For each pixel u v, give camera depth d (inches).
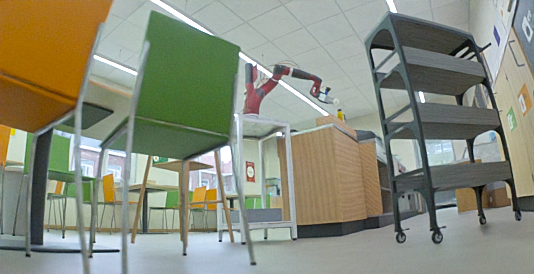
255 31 160.71
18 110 26.67
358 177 103.94
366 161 111.33
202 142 42.54
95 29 28.89
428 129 45.56
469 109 44.38
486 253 22.08
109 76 194.87
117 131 35.82
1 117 27.93
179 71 37.28
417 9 140.19
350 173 96.50
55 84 25.06
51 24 24.12
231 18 148.42
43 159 46.02
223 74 42.29
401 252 34.11
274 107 270.99
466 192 115.19
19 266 23.18
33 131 33.57
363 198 104.73
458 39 53.39
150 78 34.36
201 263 38.48
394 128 50.67
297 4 139.86
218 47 42.01
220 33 160.51
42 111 27.68
